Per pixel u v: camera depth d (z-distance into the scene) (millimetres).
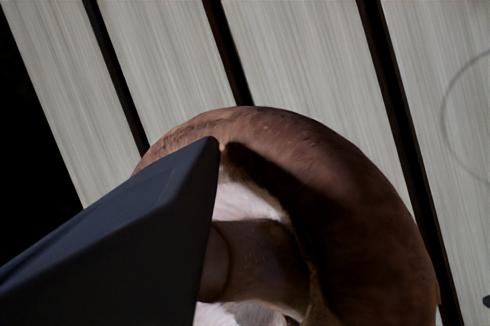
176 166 79
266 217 101
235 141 91
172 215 60
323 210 79
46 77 402
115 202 80
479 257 302
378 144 306
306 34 302
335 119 312
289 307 91
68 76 392
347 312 75
